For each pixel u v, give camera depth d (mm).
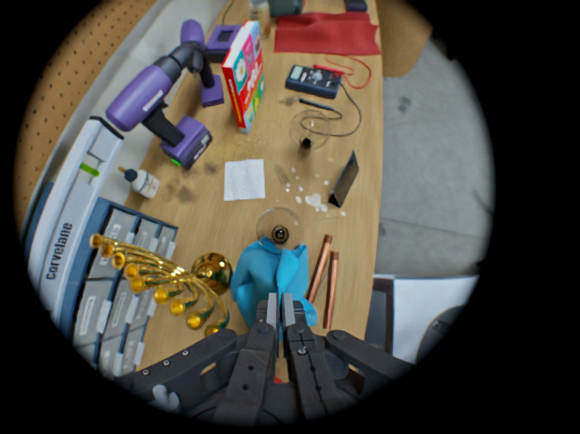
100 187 287
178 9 558
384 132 1496
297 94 585
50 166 333
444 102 1528
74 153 248
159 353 400
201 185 523
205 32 731
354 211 457
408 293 474
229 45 618
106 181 469
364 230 440
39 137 283
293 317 110
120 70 436
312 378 63
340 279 413
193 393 75
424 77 1636
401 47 1369
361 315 385
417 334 437
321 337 97
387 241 1242
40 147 288
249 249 425
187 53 369
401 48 1376
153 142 588
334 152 511
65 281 244
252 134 557
